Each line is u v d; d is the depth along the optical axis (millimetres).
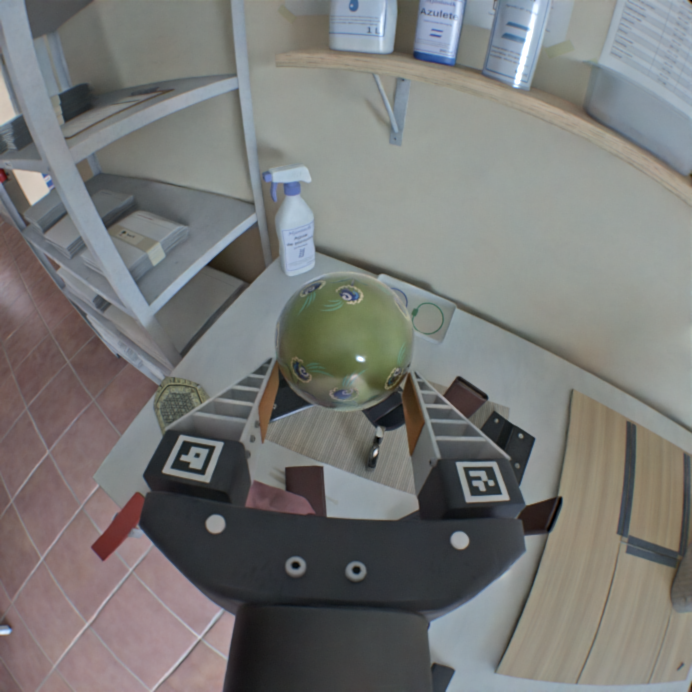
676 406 547
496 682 289
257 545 74
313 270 768
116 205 756
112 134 340
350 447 525
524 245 543
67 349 1591
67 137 324
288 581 66
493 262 612
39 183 1993
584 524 426
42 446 1231
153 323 616
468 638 343
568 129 227
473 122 420
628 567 361
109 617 833
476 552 75
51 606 776
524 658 300
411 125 476
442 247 652
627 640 271
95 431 1325
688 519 387
